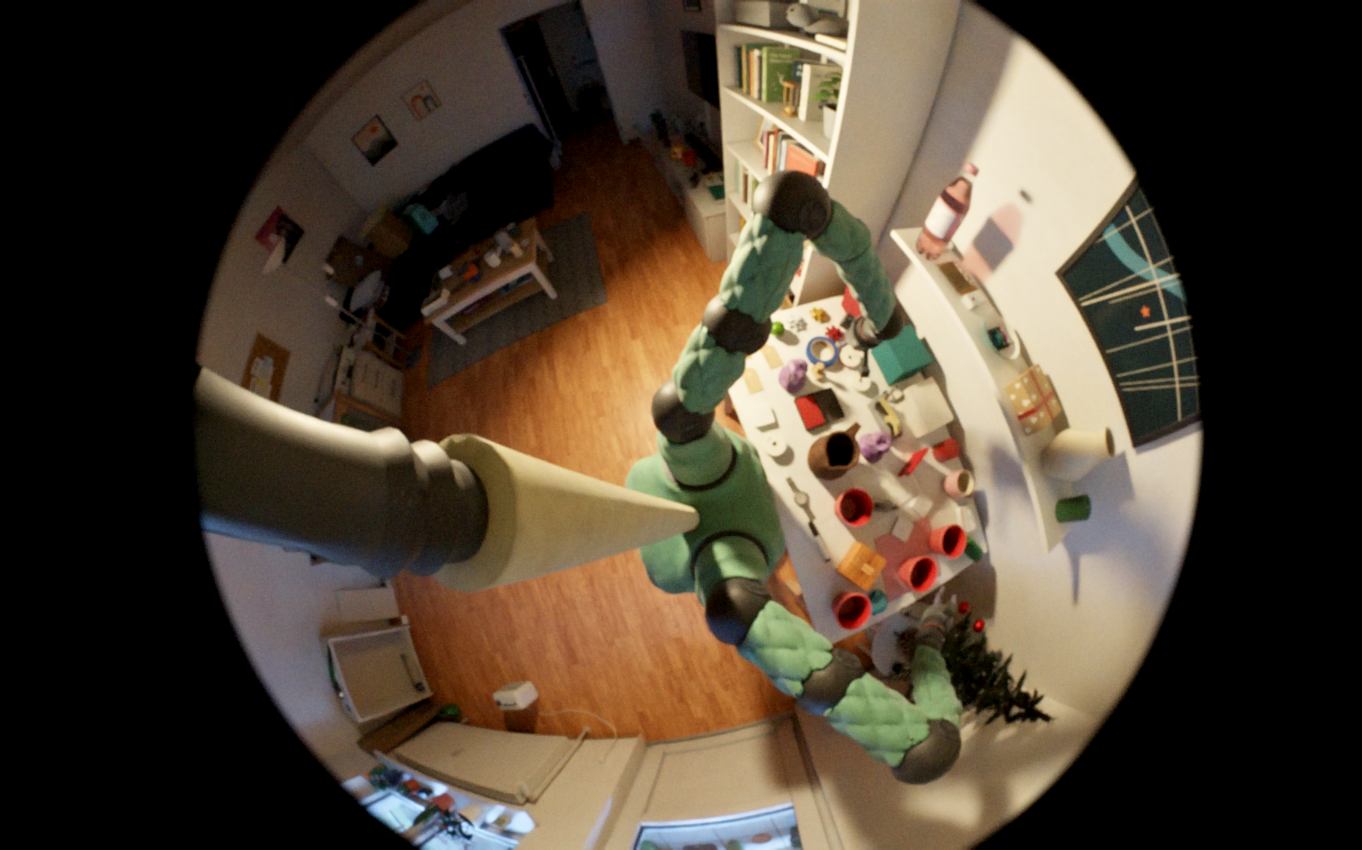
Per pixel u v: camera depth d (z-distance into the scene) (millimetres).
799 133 652
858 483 909
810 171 801
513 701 1196
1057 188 234
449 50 881
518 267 1740
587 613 1543
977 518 819
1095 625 262
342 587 1208
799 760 862
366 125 1002
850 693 287
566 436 1846
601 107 3228
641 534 222
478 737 1048
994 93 215
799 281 1196
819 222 321
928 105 393
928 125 458
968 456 857
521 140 2118
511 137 2052
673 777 952
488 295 2057
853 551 817
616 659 1454
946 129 416
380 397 1828
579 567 1622
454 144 1921
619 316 2051
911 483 888
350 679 827
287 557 796
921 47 233
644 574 1586
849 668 316
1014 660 580
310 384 1343
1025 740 265
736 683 1365
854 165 606
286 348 1061
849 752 729
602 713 1348
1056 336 408
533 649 1489
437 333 2259
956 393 850
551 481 111
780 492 928
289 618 599
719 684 1371
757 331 425
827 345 1037
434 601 1601
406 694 1200
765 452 964
